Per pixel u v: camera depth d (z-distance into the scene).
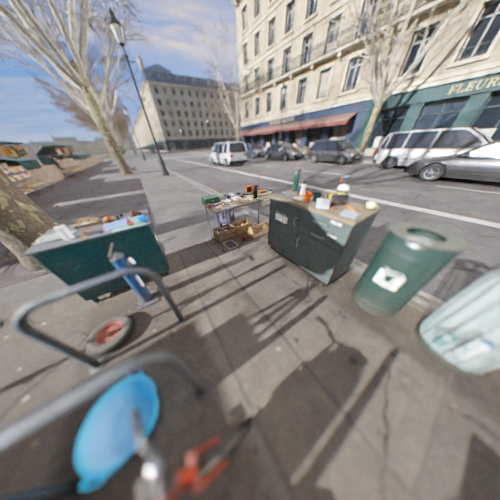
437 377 1.086
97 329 1.403
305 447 0.864
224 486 0.777
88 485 0.793
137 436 0.495
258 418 0.963
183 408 1.015
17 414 1.027
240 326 1.453
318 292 1.736
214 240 2.787
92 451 0.821
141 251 1.739
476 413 0.940
